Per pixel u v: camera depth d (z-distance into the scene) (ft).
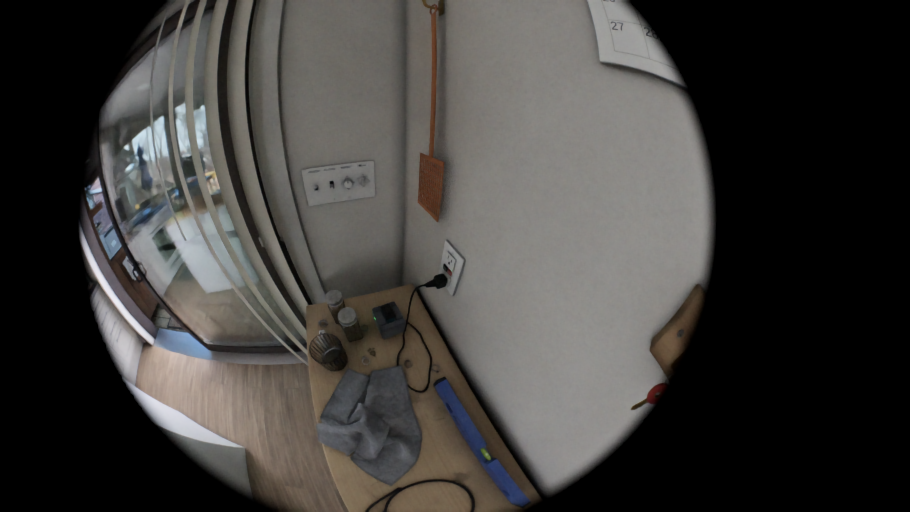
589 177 0.355
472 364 1.073
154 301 2.351
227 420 1.144
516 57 0.446
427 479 0.351
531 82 0.443
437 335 1.484
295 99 1.202
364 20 0.994
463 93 0.809
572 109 0.342
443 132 1.079
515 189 0.665
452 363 1.229
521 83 0.484
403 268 2.495
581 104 0.305
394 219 2.108
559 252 0.496
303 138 1.392
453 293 1.255
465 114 0.846
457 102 0.876
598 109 0.257
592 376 0.251
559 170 0.457
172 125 0.638
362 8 0.914
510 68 0.497
